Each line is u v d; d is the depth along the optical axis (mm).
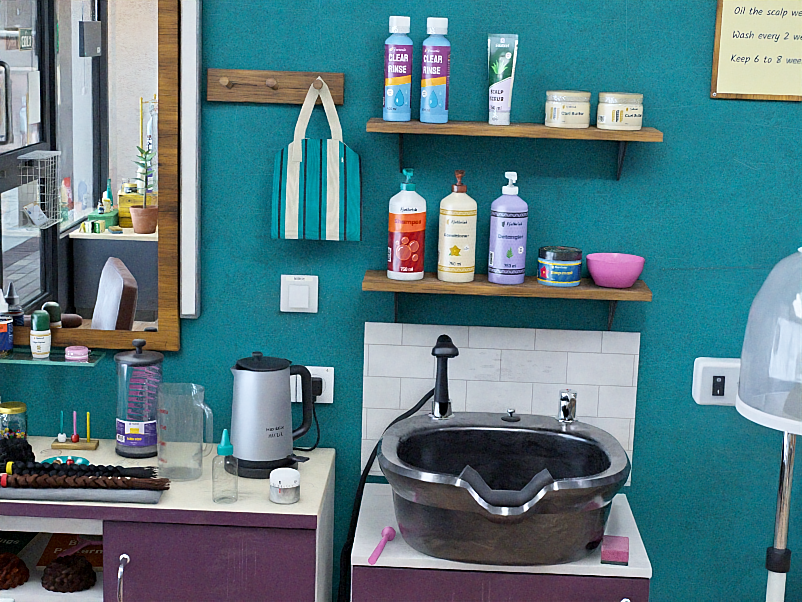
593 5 3084
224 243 3213
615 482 2797
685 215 3165
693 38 3091
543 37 3101
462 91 3129
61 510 2868
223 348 3260
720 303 3200
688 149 3137
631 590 2851
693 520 3300
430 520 2818
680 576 3328
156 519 2865
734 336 3214
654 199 3161
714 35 3088
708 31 3087
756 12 3065
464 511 2789
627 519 3118
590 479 2769
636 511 3301
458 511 2792
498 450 3137
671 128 3129
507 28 3100
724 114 3120
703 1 3075
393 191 3177
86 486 2894
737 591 3330
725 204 3157
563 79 3117
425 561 2854
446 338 3072
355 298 3227
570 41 3101
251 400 3040
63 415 3304
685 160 3142
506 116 3045
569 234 3182
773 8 3063
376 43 3116
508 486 3141
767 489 3280
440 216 3084
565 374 3236
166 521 2865
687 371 3233
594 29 3094
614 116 3000
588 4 3084
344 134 3156
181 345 3262
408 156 3161
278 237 3136
